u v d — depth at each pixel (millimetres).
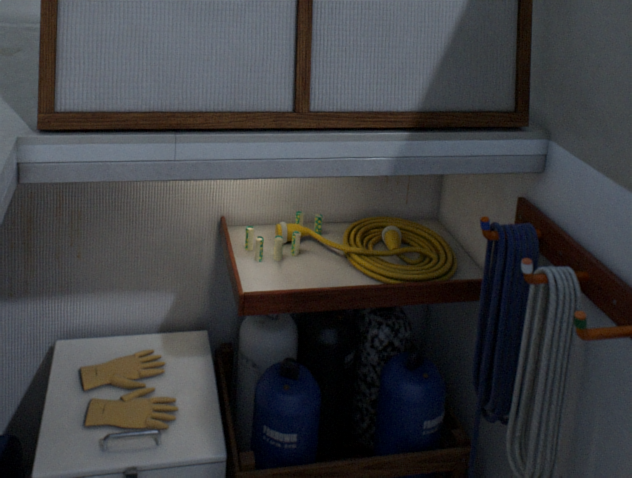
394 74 1617
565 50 1638
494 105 1672
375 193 2221
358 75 1598
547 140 1691
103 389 1870
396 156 1614
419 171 1634
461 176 2134
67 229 2034
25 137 1430
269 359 2031
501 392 1694
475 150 1654
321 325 2097
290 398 1796
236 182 2116
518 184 1819
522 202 1761
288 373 1855
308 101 1560
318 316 2135
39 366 2096
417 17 1628
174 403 1839
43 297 2058
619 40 1456
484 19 1665
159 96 1502
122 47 1484
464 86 1655
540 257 1712
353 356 2121
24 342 2072
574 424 1564
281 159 1558
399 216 2255
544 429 1506
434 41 1637
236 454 1805
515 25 1682
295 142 1555
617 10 1465
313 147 1567
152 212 2079
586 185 1548
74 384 1881
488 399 1765
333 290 1779
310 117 1562
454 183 2179
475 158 1658
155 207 2078
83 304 2088
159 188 2069
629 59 1425
